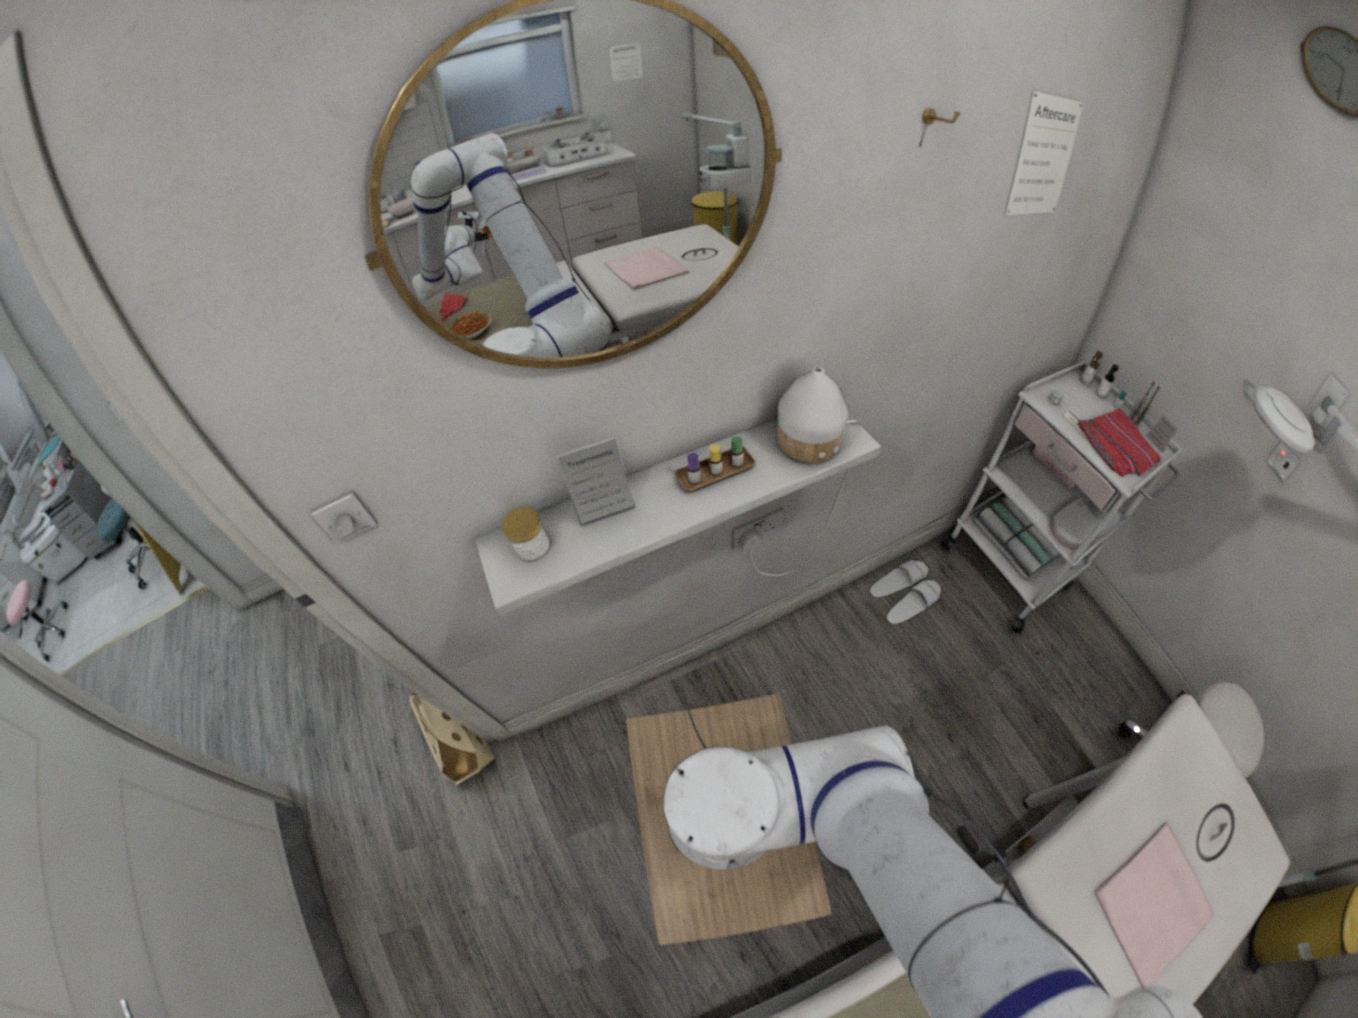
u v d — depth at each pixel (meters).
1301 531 0.962
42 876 0.284
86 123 0.178
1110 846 0.785
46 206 0.194
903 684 1.766
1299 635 1.011
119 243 0.308
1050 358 1.526
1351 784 0.754
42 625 1.677
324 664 1.838
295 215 0.439
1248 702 1.106
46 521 1.864
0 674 0.406
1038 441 1.447
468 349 0.681
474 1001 1.127
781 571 1.697
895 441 1.435
